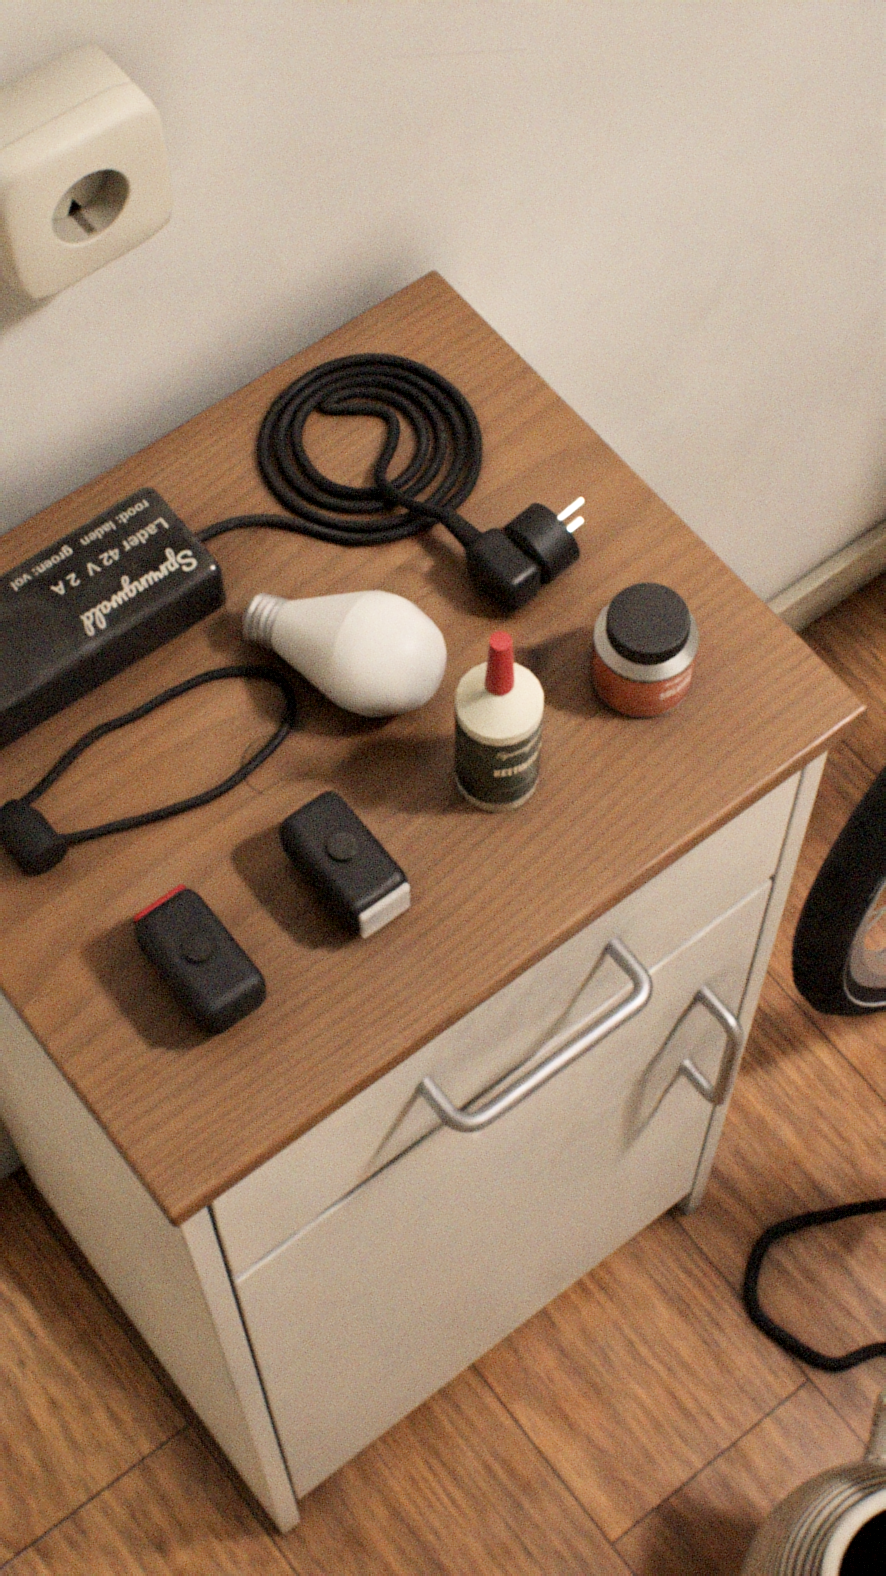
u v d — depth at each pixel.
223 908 1.124
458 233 1.333
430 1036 1.101
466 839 1.140
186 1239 1.125
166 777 1.158
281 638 1.160
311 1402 1.515
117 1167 1.197
